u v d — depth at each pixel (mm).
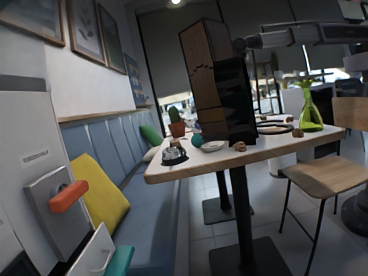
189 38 658
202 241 1213
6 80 223
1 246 156
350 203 994
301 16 2665
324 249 801
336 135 444
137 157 1772
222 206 1528
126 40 2553
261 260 893
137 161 1738
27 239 204
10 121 222
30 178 246
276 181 1761
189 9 2758
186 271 819
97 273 292
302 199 1337
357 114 730
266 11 2697
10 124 221
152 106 3086
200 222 1443
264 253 936
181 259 778
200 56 649
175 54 2919
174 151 522
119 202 813
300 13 2653
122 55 2142
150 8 2698
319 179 748
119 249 390
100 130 1194
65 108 943
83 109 1139
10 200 196
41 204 239
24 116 254
